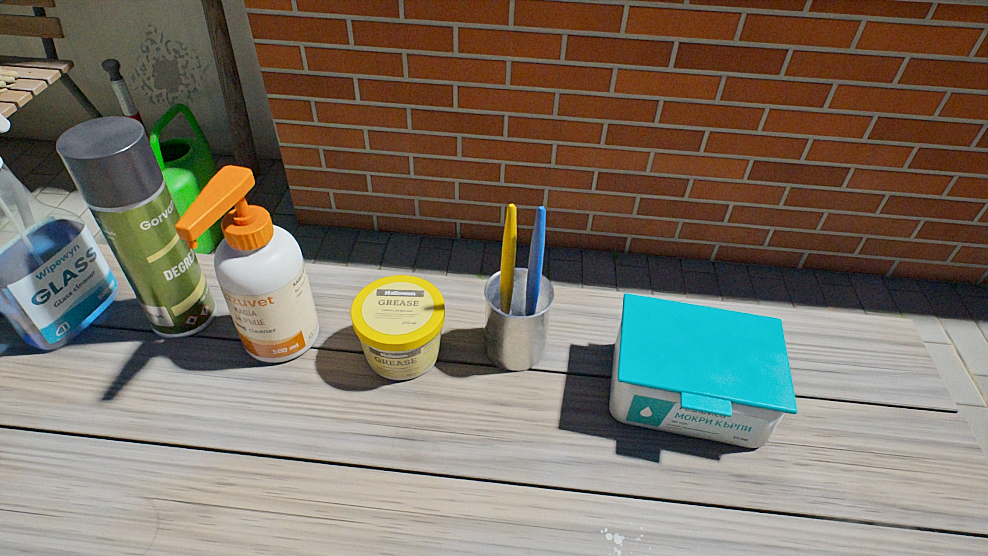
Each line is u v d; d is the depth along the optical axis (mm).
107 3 1879
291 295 550
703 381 510
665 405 523
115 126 504
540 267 535
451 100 1595
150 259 546
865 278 1842
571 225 1837
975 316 1740
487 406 568
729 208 1735
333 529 483
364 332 544
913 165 1584
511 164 1711
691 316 563
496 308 551
